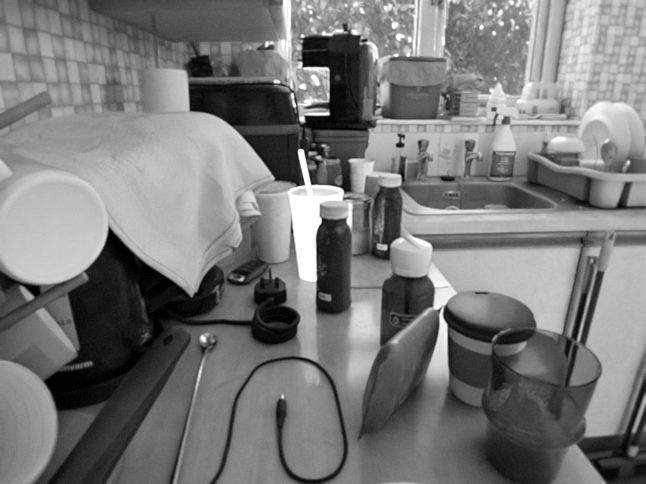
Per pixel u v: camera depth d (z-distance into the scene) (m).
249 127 1.021
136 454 0.367
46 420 0.277
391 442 0.382
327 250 0.575
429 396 0.441
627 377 1.288
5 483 0.250
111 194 0.403
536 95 1.779
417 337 0.374
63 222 0.276
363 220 0.806
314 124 1.374
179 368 0.487
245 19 0.812
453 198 1.502
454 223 1.052
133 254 0.461
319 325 0.579
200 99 0.994
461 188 1.496
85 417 0.380
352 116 1.321
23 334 0.317
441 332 0.561
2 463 0.270
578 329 1.157
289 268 0.768
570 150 1.342
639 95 1.563
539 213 1.117
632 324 1.219
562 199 1.275
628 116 1.299
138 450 0.371
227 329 0.569
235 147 0.568
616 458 1.319
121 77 0.813
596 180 1.148
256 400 0.436
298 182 1.079
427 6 1.609
